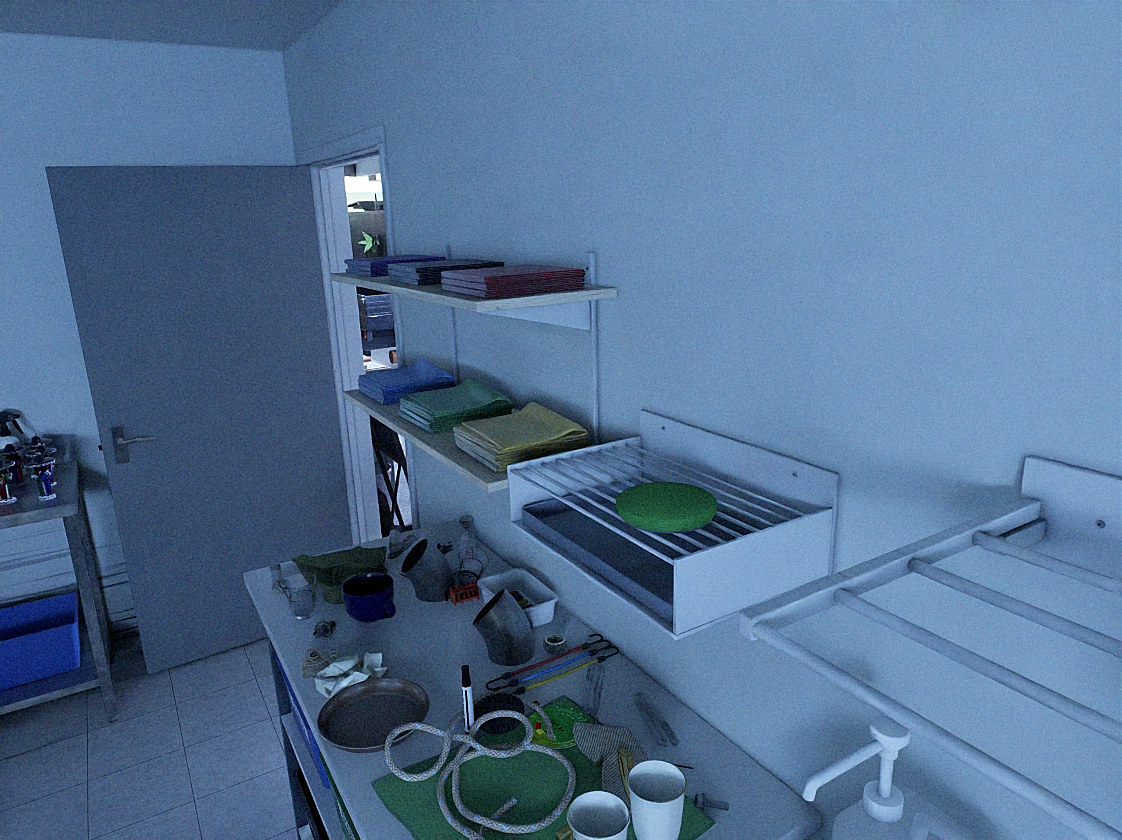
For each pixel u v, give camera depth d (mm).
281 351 3182
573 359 1593
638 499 1057
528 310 1411
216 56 3045
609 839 996
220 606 3261
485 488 1345
